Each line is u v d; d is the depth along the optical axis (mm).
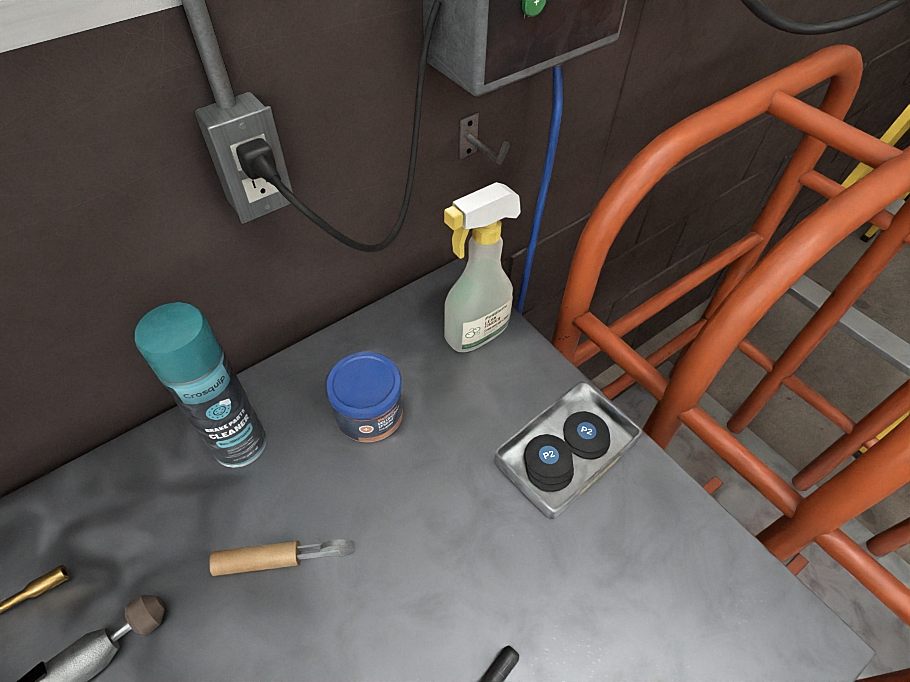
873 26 1360
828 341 1952
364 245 584
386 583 615
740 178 1475
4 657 571
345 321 834
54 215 518
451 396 758
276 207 610
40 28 425
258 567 606
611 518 660
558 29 609
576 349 1136
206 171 579
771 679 564
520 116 811
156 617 570
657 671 567
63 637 582
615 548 640
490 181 866
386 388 678
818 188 1185
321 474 690
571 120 889
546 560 631
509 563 629
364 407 663
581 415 732
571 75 820
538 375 779
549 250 1112
